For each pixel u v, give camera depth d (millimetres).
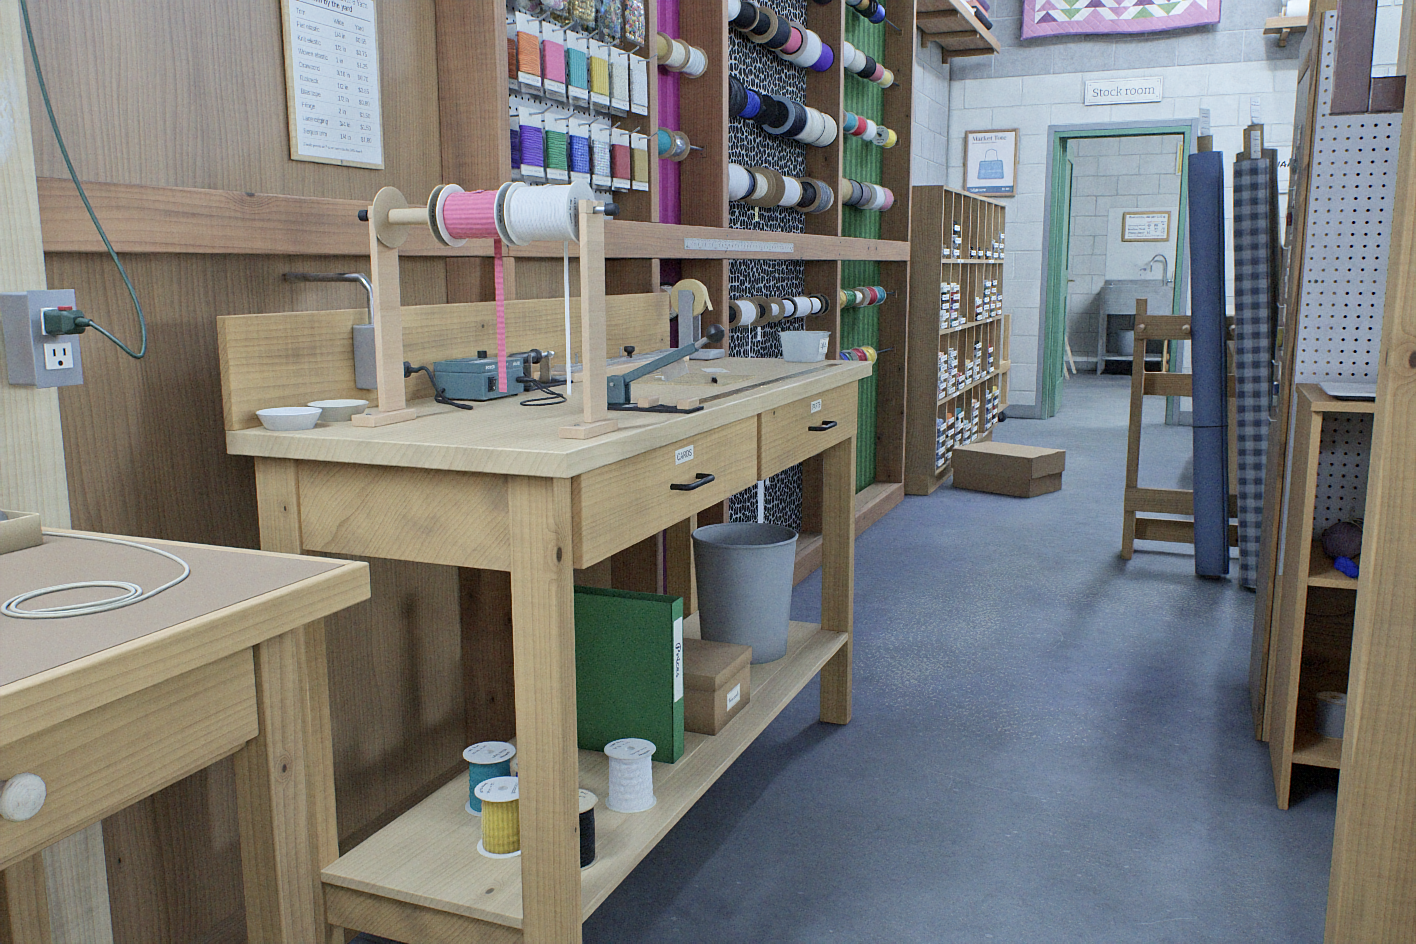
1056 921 2052
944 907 2098
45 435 1363
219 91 1792
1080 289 12565
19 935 1278
